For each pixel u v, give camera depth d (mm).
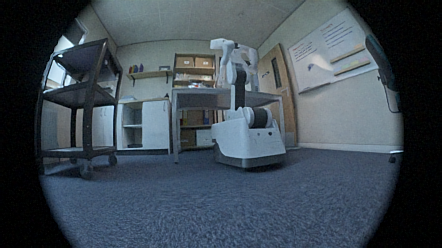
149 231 253
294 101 1988
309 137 1711
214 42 1101
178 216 354
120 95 1998
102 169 789
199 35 2334
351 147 971
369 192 224
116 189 484
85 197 313
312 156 1091
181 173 882
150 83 2246
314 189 432
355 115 905
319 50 1211
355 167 505
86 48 486
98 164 936
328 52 1075
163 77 2315
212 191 572
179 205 430
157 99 1764
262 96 1465
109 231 197
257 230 272
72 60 499
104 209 290
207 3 1411
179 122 2001
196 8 1510
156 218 325
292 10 1335
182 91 1233
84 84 484
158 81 2290
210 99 1677
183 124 2128
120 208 331
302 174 654
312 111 1617
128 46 2060
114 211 301
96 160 1115
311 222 241
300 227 238
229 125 952
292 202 382
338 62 976
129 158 1439
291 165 895
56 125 660
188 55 2198
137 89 2174
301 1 1050
